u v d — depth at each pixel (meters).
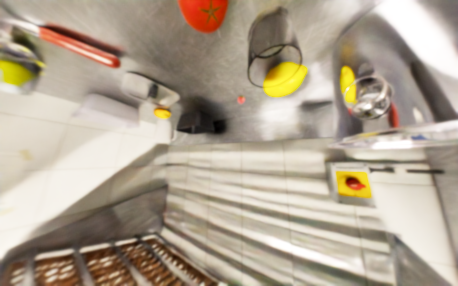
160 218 0.688
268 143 0.487
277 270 0.373
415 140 0.169
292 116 0.446
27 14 0.145
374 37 0.129
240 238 0.456
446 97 0.079
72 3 0.139
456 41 0.081
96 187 0.487
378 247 0.277
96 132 0.504
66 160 0.417
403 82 0.101
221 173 0.570
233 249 0.460
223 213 0.517
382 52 0.120
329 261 0.317
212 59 0.237
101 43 0.199
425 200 0.255
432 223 0.242
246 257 0.429
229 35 0.187
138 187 0.641
